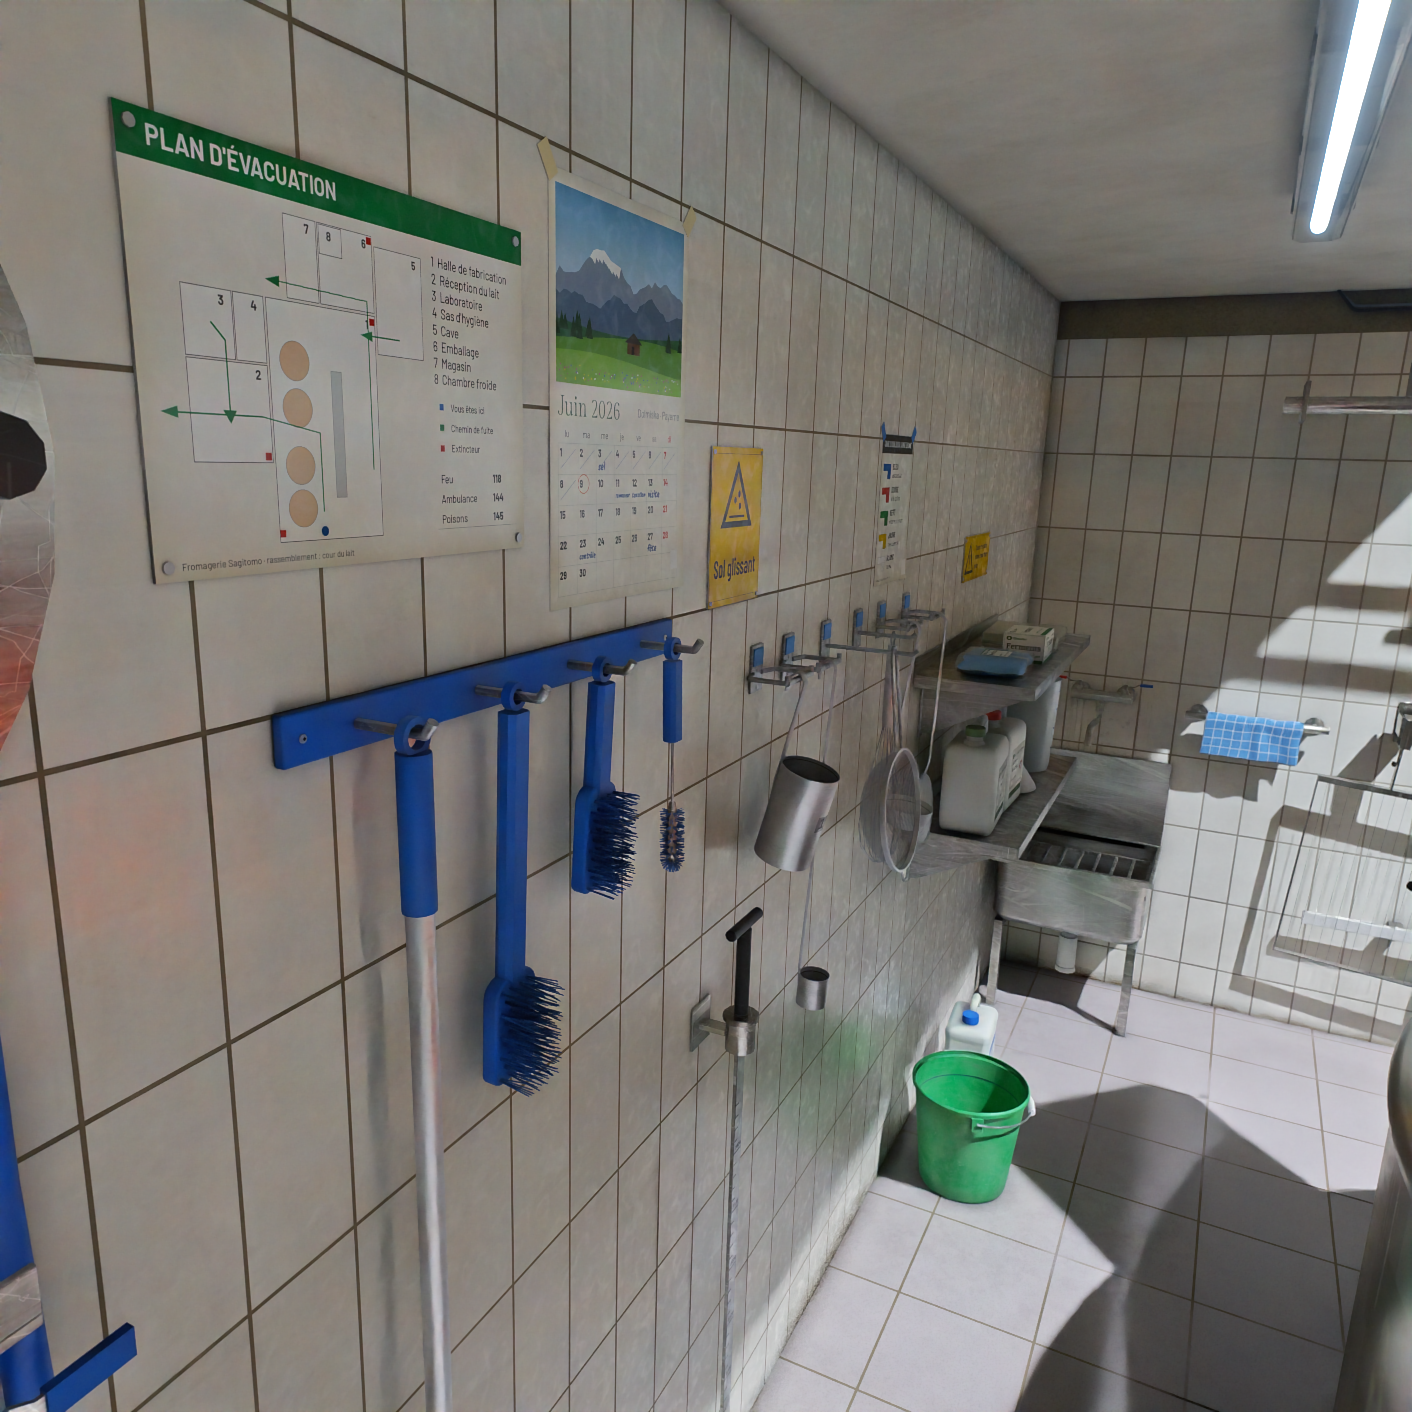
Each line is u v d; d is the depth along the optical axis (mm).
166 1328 825
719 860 1655
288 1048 899
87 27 646
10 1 607
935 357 2353
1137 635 3693
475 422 1003
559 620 1176
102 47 656
